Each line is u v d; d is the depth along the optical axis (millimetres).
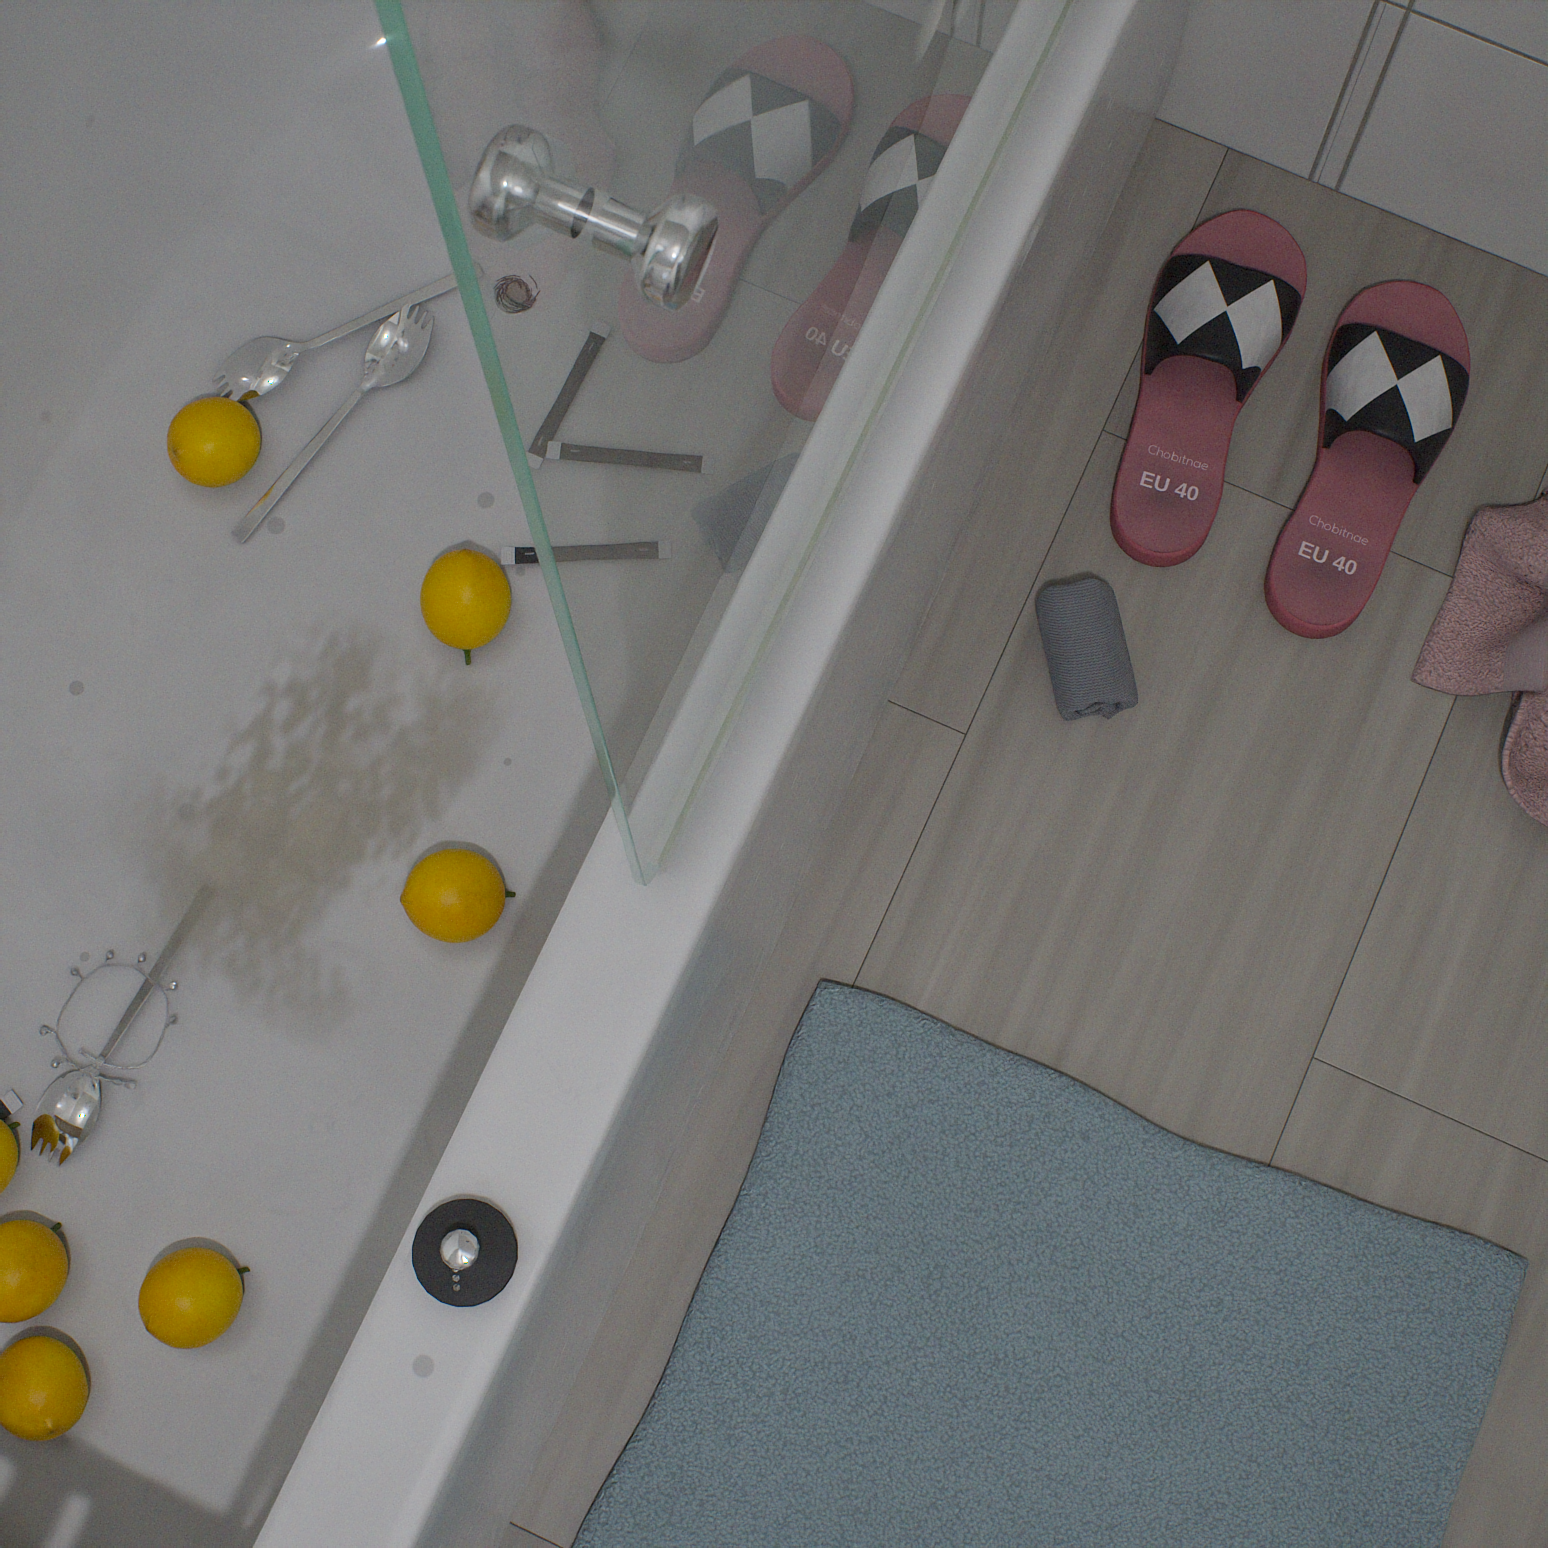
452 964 1649
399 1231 1599
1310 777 1801
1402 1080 1743
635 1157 1453
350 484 1739
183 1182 1618
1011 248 1311
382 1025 1640
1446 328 1861
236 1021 1644
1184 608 1835
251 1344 1588
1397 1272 1694
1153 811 1796
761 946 1631
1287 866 1784
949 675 1826
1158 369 1858
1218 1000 1760
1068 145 1329
